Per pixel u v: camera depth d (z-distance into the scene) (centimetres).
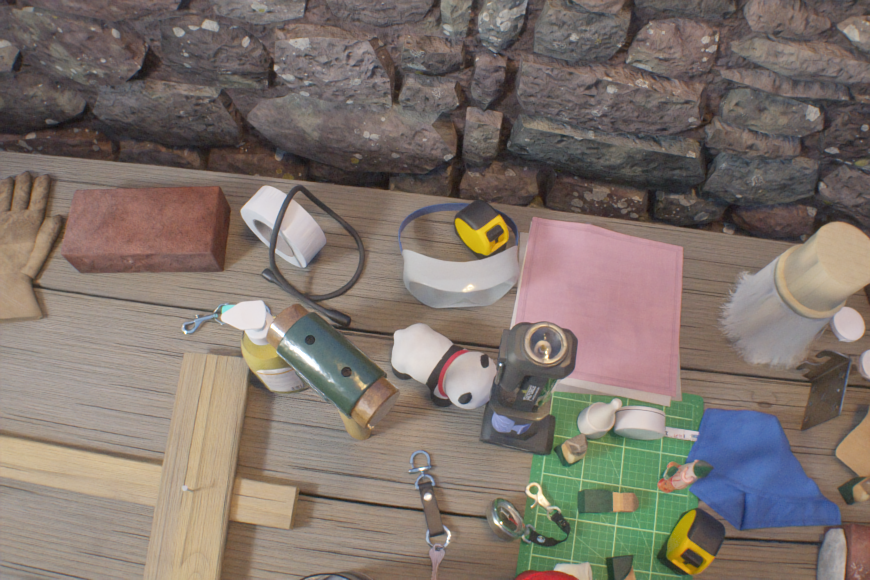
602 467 82.5
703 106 118.1
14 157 98.0
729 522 80.1
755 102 115.9
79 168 97.5
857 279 70.6
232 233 93.9
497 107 130.0
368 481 81.1
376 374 55.5
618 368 87.7
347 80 121.2
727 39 105.2
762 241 96.8
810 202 145.1
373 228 95.1
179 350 86.7
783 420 85.8
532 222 96.2
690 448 83.7
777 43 101.9
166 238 86.1
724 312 90.8
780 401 86.9
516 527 77.3
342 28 114.4
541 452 80.8
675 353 88.9
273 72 127.3
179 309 89.0
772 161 129.8
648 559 78.0
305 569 76.5
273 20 111.8
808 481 81.9
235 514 76.4
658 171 134.9
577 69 114.5
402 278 92.1
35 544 75.7
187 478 76.6
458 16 106.1
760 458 81.2
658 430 78.8
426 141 136.3
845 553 73.2
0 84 132.8
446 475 81.7
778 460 80.4
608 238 95.2
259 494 77.4
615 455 83.1
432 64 115.2
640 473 82.3
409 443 83.2
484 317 90.3
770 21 97.2
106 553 75.9
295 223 83.3
